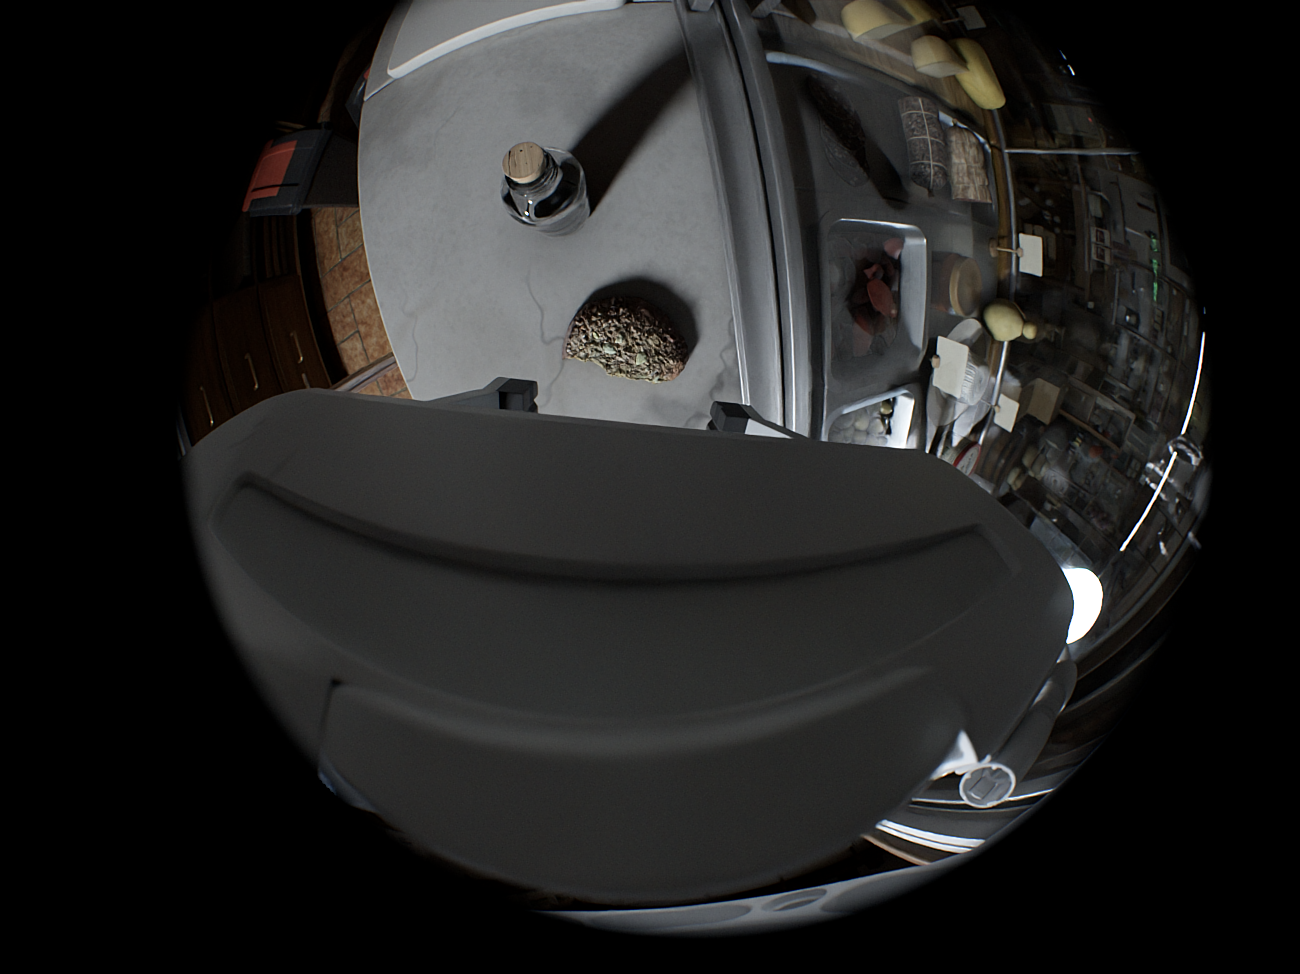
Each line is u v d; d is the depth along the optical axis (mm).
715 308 215
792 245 187
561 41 88
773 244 201
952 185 261
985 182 217
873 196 269
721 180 166
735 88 135
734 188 176
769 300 219
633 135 144
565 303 186
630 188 162
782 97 198
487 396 79
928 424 484
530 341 190
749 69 120
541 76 102
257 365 249
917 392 325
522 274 169
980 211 307
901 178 264
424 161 105
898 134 232
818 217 273
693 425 255
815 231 212
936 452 507
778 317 229
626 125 139
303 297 444
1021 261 299
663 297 202
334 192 299
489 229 148
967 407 511
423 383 176
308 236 401
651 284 196
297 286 397
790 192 169
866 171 245
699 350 227
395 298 142
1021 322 331
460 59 66
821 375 275
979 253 346
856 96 202
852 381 287
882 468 64
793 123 216
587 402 222
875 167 253
